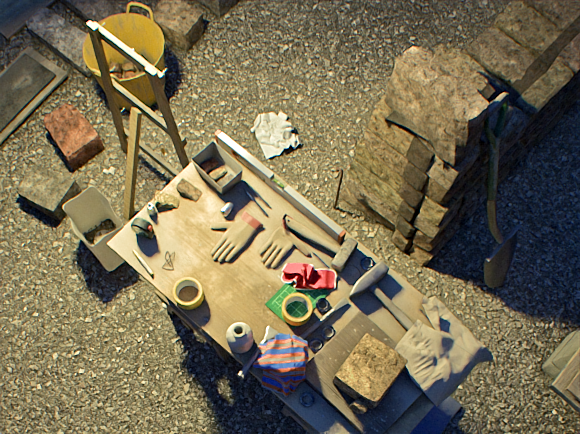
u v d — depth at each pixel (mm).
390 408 1910
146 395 2722
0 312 2793
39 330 2778
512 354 2750
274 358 1882
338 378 1823
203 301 2021
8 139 2958
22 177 2916
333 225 2008
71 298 2806
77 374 2733
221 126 2960
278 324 2006
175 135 2295
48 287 2813
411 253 2800
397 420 1948
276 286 2030
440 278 2813
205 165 2088
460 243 2847
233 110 2976
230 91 2996
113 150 2940
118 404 2712
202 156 2074
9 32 3052
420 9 3086
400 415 1906
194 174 2105
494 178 2252
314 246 2055
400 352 1936
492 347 2756
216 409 2710
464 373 1979
